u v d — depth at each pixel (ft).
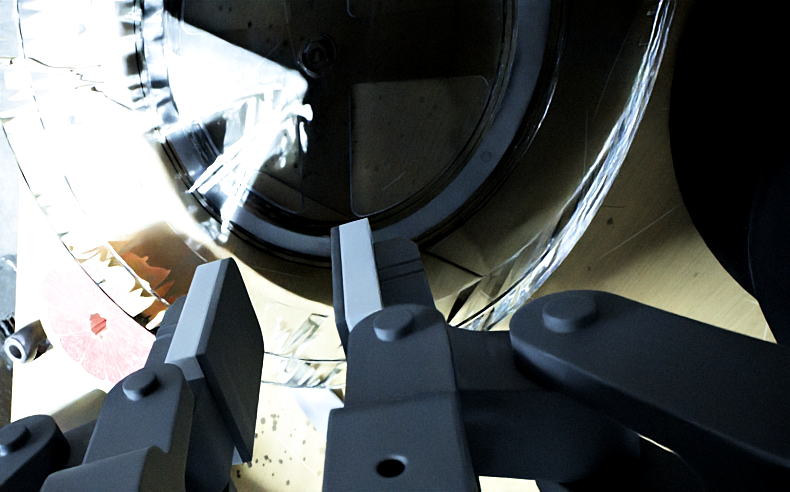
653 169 0.985
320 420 1.475
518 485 1.326
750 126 0.849
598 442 0.248
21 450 0.297
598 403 0.220
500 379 0.254
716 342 0.211
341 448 0.201
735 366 0.201
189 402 0.301
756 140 0.848
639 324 0.229
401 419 0.203
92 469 0.237
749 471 0.182
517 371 0.255
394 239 0.384
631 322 0.231
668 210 0.999
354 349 0.273
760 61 0.832
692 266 1.016
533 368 0.243
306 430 1.537
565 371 0.227
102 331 1.517
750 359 0.202
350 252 0.359
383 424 0.204
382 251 0.377
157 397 0.295
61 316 1.540
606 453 0.251
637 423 0.208
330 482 0.191
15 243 6.196
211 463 0.316
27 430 0.303
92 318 1.512
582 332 0.235
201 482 0.315
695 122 0.898
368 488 0.184
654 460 0.261
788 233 0.755
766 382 0.194
